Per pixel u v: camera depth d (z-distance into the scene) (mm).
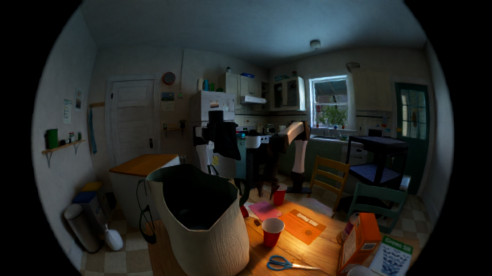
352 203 506
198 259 153
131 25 895
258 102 2746
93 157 1192
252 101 2639
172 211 476
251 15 1293
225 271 197
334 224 413
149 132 1888
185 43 1885
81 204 486
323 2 763
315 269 226
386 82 1051
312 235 388
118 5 404
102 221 699
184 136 2305
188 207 512
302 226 455
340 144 1732
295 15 1179
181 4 897
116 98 1417
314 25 1300
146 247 767
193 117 2101
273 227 412
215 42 2018
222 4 1042
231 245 222
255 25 1537
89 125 1082
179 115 2203
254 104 3019
